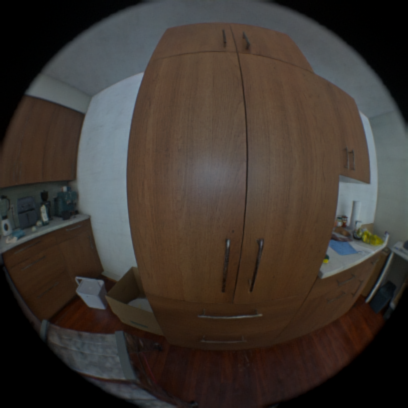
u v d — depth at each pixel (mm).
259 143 318
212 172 342
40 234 422
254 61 256
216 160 336
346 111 430
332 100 440
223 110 309
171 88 305
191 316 446
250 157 327
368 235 439
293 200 334
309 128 289
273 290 389
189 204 361
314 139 294
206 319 443
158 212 373
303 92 262
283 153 315
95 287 803
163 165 349
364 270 340
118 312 636
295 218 341
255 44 225
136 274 1099
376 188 739
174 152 341
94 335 154
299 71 237
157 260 402
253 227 356
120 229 1099
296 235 349
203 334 475
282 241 356
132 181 365
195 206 360
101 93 868
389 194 475
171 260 397
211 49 255
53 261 523
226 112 310
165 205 367
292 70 242
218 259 382
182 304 433
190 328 470
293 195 331
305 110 278
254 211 349
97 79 615
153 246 394
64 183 1046
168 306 445
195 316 444
